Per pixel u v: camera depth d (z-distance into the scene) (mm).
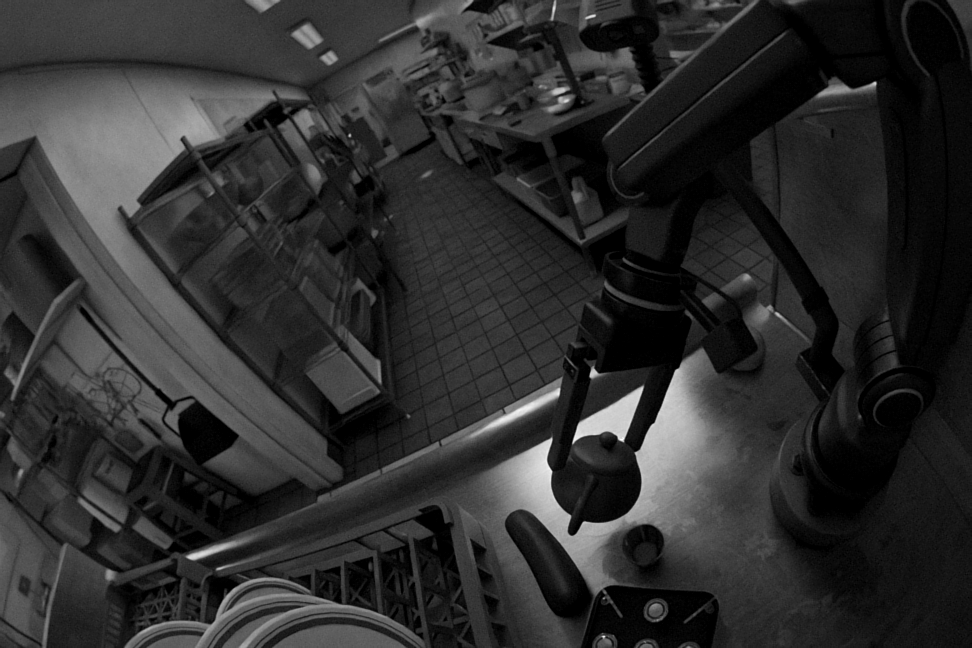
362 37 4981
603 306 258
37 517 1273
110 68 1046
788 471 277
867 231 225
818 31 65
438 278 2928
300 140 4014
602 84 1605
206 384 1348
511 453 521
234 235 1950
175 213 1455
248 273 1419
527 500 459
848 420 187
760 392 394
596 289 2022
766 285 1462
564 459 306
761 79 98
